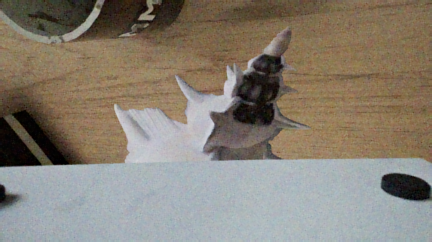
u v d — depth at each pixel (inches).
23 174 2.24
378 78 8.26
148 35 9.63
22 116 12.28
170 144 5.00
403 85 8.13
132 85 10.71
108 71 10.86
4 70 12.33
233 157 4.71
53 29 7.42
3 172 2.29
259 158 5.09
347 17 8.10
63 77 11.54
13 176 2.21
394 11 7.76
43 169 2.32
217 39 9.32
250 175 2.15
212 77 9.70
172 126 5.61
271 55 4.74
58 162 12.29
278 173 2.18
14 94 12.51
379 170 2.23
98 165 2.38
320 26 8.35
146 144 5.56
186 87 5.98
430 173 2.18
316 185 2.00
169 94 10.35
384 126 8.53
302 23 8.47
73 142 12.25
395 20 7.81
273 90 4.74
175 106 10.40
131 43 10.28
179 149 4.82
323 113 8.93
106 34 7.20
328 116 8.91
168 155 4.80
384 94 8.32
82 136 12.03
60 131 12.30
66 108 11.90
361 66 8.30
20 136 11.77
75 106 11.74
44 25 7.39
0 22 11.73
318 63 8.61
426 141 8.32
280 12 8.57
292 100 9.11
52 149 12.43
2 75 12.43
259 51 9.02
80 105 11.65
